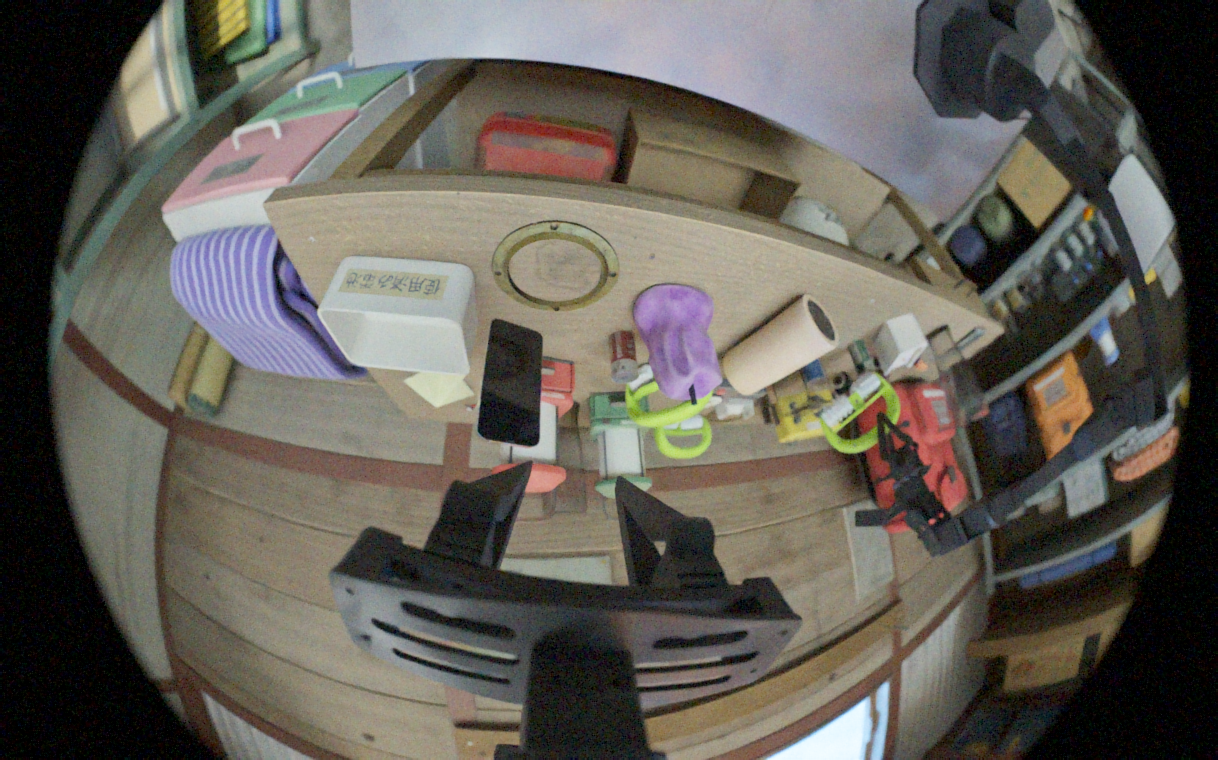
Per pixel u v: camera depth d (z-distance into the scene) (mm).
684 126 686
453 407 612
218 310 276
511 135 591
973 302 526
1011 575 532
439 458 645
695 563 105
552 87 628
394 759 236
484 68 558
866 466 791
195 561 257
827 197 925
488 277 320
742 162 640
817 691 495
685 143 624
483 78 579
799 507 776
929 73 189
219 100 208
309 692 253
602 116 707
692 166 841
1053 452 531
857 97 251
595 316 394
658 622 69
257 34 223
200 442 413
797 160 814
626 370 393
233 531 369
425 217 246
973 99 163
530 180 257
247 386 550
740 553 683
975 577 721
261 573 359
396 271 267
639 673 73
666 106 690
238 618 259
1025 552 573
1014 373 958
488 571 82
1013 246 923
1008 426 842
